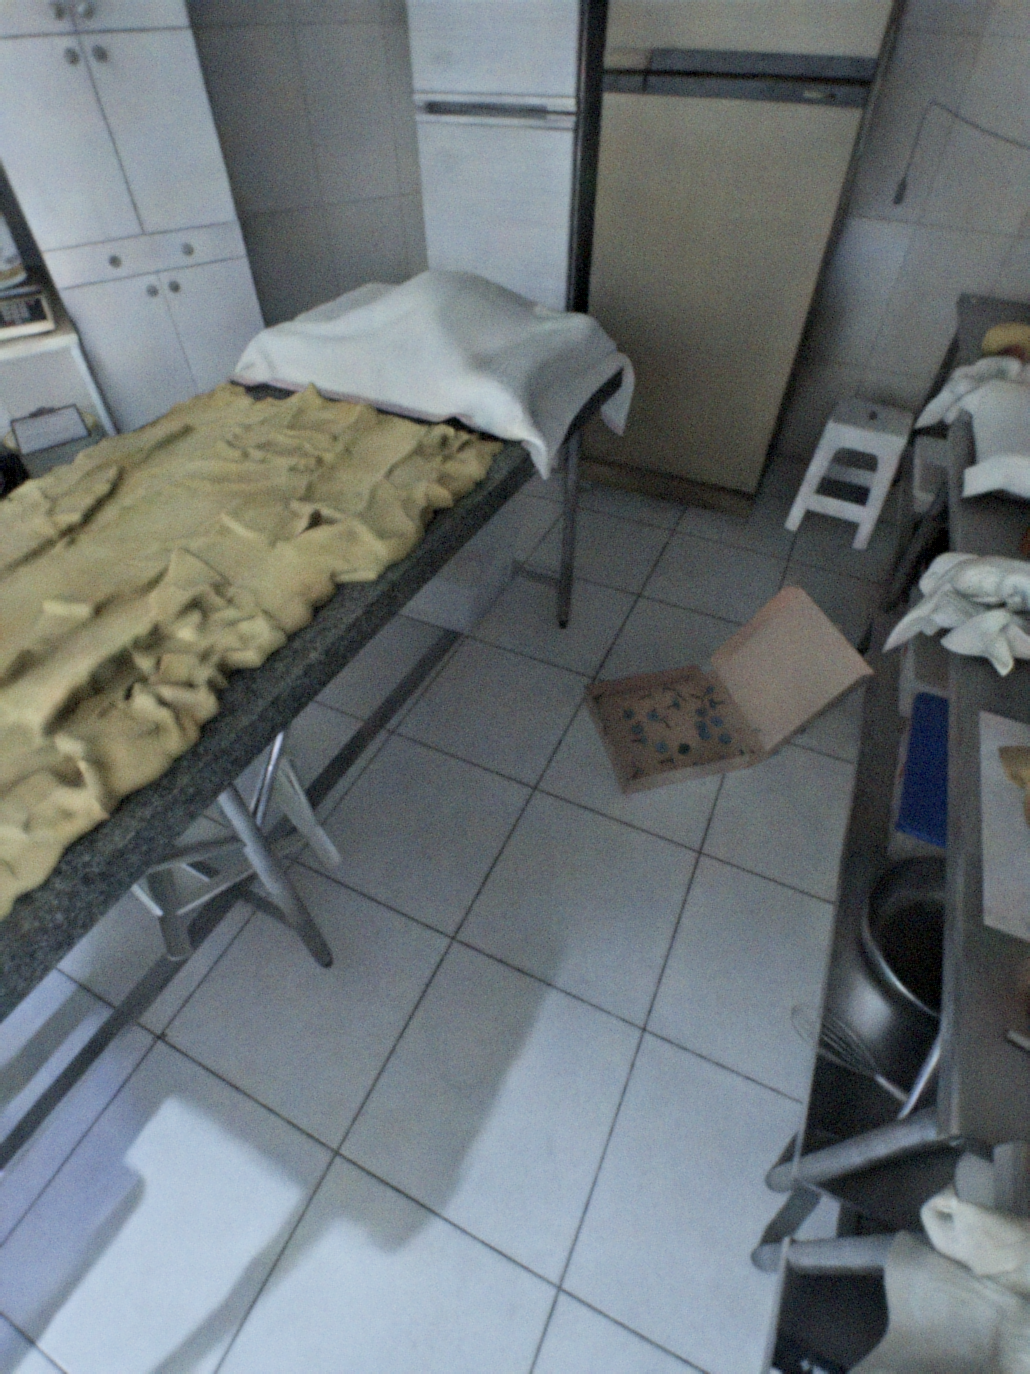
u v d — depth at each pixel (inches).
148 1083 48.63
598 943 56.34
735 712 73.38
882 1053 43.11
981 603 39.29
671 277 81.13
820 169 67.64
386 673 78.99
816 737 72.09
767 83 64.55
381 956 55.56
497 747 71.19
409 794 66.99
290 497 42.16
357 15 81.85
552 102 74.99
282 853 52.77
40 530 40.33
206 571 36.86
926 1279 18.28
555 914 58.17
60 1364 37.61
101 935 56.58
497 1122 47.12
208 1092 48.29
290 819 55.21
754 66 64.07
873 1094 41.43
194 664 31.71
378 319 53.12
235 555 38.62
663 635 83.67
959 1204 17.84
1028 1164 18.01
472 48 74.52
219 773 29.96
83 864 25.54
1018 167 79.39
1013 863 28.81
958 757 33.52
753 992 53.42
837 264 95.05
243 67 79.06
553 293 90.23
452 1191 44.22
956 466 54.44
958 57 75.12
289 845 53.48
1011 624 36.34
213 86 78.65
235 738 30.16
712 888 59.82
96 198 70.75
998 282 88.11
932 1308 17.77
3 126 63.01
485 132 80.10
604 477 105.75
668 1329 39.18
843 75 61.67
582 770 69.07
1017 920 26.98
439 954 55.69
